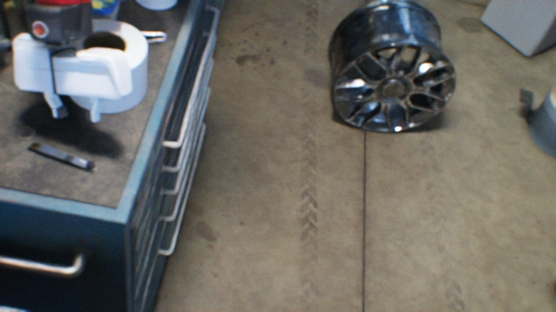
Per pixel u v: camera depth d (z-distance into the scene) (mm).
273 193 2312
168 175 1476
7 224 1028
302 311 2014
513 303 2195
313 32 3023
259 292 2029
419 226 2343
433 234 2330
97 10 1139
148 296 1598
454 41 3202
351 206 2343
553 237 2437
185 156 1456
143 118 1126
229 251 2110
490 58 3161
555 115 2647
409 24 2361
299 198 2320
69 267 1046
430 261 2245
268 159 2420
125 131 1098
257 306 1995
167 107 1188
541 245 2398
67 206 978
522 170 2656
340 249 2203
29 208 973
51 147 1044
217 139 2438
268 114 2586
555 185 2634
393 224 2325
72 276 1042
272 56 2842
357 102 2529
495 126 2815
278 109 2617
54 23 870
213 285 2014
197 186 2266
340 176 2433
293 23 3040
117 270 1118
